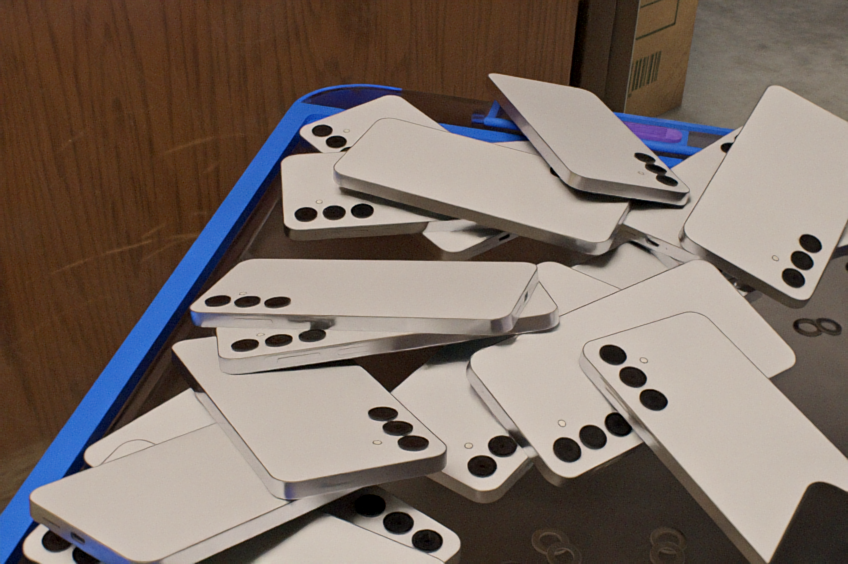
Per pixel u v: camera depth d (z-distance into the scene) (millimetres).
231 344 680
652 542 622
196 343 707
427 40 1094
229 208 825
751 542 603
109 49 925
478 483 637
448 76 1125
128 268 1016
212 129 1006
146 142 976
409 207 823
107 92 939
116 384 681
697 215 784
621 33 1300
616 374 670
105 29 916
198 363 683
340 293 714
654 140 918
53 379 1020
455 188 811
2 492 1039
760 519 614
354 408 638
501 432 664
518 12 1141
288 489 571
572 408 666
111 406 668
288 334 686
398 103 929
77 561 578
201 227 1041
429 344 681
